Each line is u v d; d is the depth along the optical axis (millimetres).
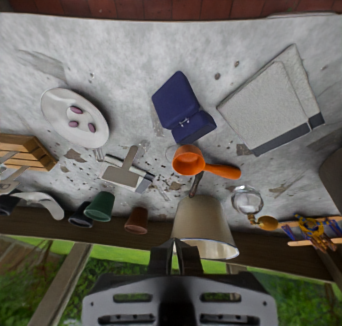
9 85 232
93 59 189
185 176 340
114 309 113
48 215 581
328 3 697
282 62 160
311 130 210
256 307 108
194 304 110
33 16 169
